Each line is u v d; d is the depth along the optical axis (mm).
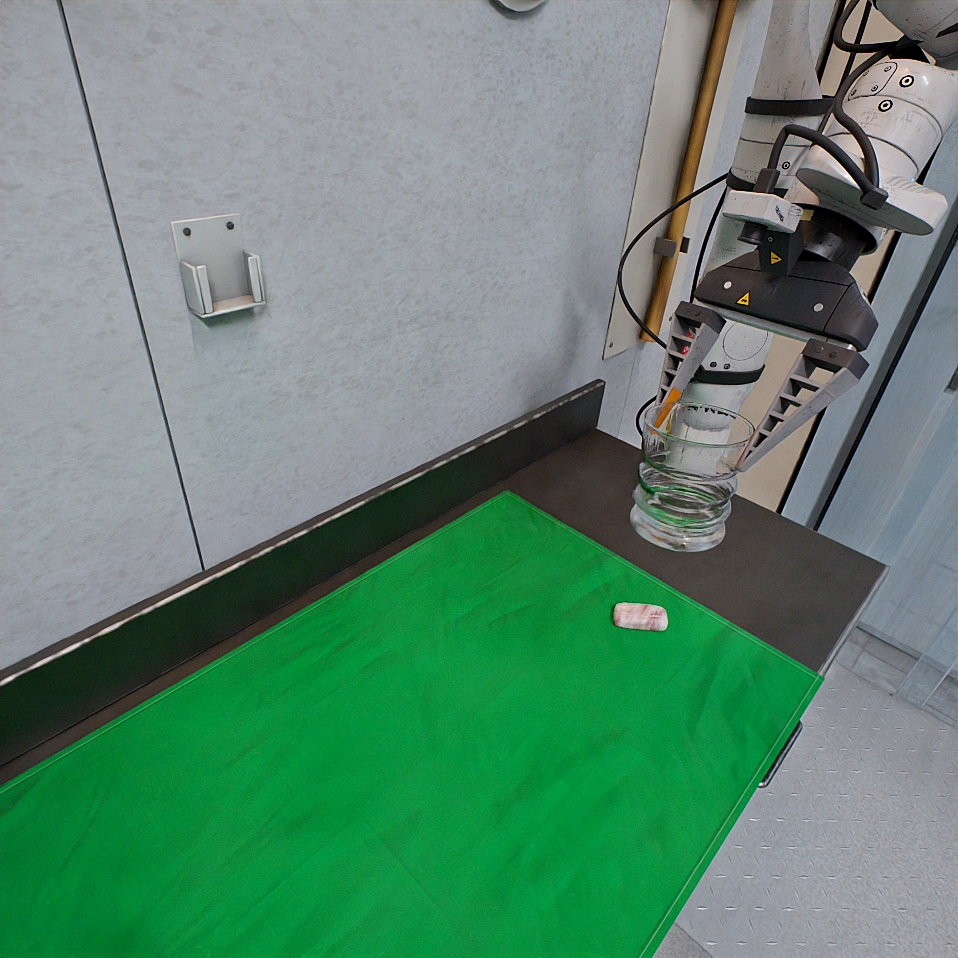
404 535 919
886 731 1736
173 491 710
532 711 693
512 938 516
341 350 795
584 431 1189
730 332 821
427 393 948
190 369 661
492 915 529
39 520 617
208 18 536
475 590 841
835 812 1540
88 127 509
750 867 1424
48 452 595
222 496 761
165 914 516
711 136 1211
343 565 849
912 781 1619
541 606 823
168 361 640
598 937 520
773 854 1450
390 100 692
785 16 660
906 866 1445
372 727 666
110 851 553
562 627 796
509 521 966
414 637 769
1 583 617
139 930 506
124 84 514
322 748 643
